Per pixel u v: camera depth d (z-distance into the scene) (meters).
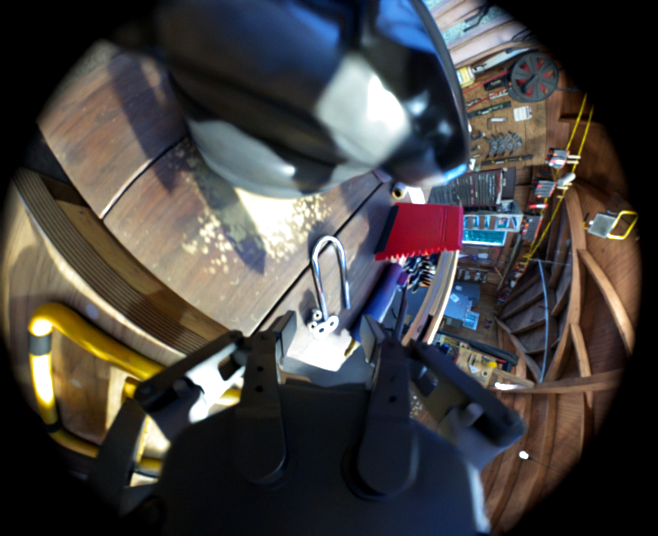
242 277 0.101
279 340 0.074
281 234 0.113
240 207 0.089
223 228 0.086
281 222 0.110
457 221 0.103
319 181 0.074
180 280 0.073
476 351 1.208
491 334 1.995
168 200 0.058
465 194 1.451
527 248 1.110
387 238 0.175
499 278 2.080
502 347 1.493
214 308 0.091
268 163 0.051
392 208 0.192
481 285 2.741
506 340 1.433
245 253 0.099
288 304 0.127
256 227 0.100
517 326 1.193
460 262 2.996
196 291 0.081
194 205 0.070
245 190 0.082
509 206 1.035
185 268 0.074
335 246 0.146
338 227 0.144
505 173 0.784
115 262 0.063
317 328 0.148
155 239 0.058
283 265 0.119
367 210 0.166
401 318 0.155
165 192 0.055
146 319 0.064
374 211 0.174
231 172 0.059
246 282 0.103
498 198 1.009
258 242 0.103
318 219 0.129
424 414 3.580
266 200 0.099
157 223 0.056
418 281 0.821
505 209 1.129
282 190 0.080
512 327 1.337
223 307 0.095
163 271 0.064
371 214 0.171
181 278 0.073
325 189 0.096
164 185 0.053
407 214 0.165
